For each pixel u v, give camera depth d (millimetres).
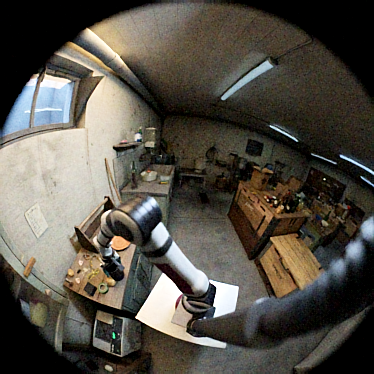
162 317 354
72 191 478
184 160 3618
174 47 314
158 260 177
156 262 184
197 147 3433
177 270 188
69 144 369
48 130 197
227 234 2024
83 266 421
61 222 378
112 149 908
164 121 2889
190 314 282
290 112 1011
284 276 886
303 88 383
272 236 1295
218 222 2301
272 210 1243
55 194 331
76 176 501
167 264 178
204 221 2274
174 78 863
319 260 1358
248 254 1597
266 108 1269
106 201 725
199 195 3217
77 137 418
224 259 1550
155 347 442
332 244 1704
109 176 946
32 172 149
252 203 1655
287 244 1131
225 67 557
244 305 935
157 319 339
